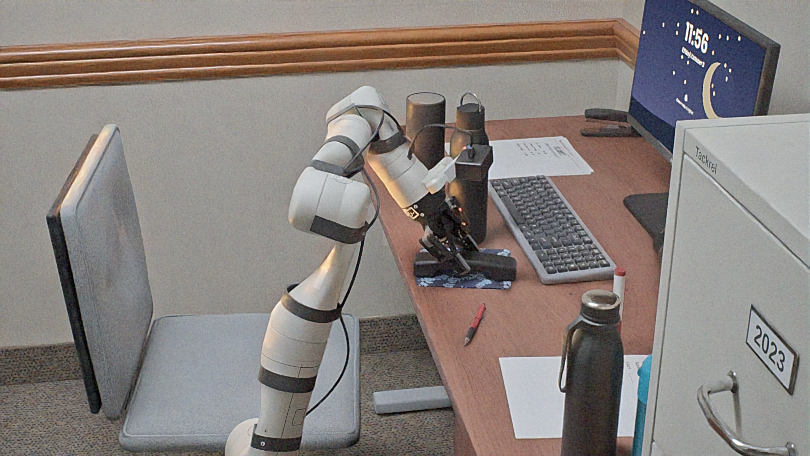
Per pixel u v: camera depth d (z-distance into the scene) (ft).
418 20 9.709
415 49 9.722
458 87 10.008
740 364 3.365
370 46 9.642
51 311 10.198
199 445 7.131
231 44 9.407
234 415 7.273
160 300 10.336
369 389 10.355
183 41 9.370
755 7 7.623
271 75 9.683
